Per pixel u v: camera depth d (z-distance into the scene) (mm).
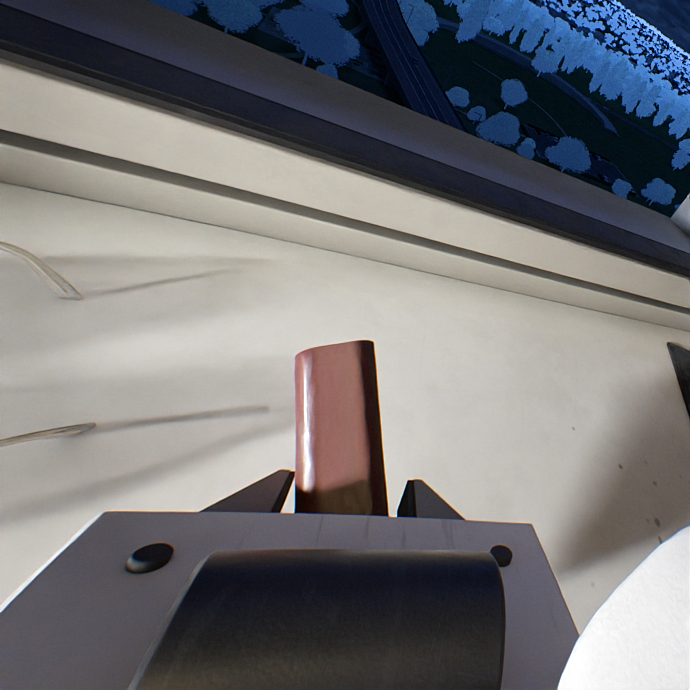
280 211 369
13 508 197
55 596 79
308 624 71
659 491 390
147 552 90
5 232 277
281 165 350
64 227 297
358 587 77
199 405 257
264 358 296
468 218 433
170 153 321
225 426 255
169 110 314
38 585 81
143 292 289
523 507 312
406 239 428
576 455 372
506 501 308
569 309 537
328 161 367
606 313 576
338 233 396
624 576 313
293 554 81
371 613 75
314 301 350
